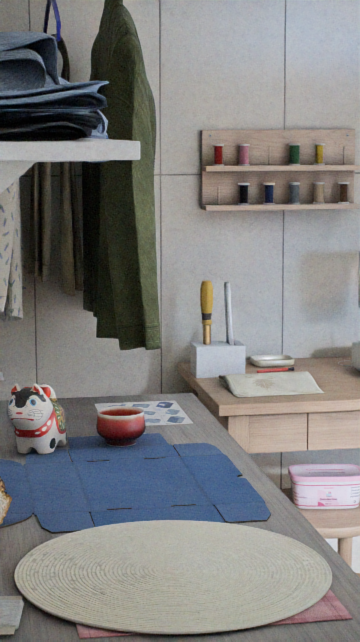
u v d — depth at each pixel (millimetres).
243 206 2985
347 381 2827
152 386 3077
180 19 2959
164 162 3001
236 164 3016
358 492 2876
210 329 2892
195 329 3075
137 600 1415
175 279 3048
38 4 2897
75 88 1339
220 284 3069
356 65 3049
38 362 3019
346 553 3009
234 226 3054
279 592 1441
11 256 2468
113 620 1358
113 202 2443
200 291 2881
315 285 3112
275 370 2935
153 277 2442
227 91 3003
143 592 1439
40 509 1770
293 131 3029
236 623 1350
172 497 1826
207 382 2820
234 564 1533
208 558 1553
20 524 1713
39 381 3026
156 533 1648
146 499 1816
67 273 2599
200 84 2989
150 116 2623
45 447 2065
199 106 2997
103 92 2520
